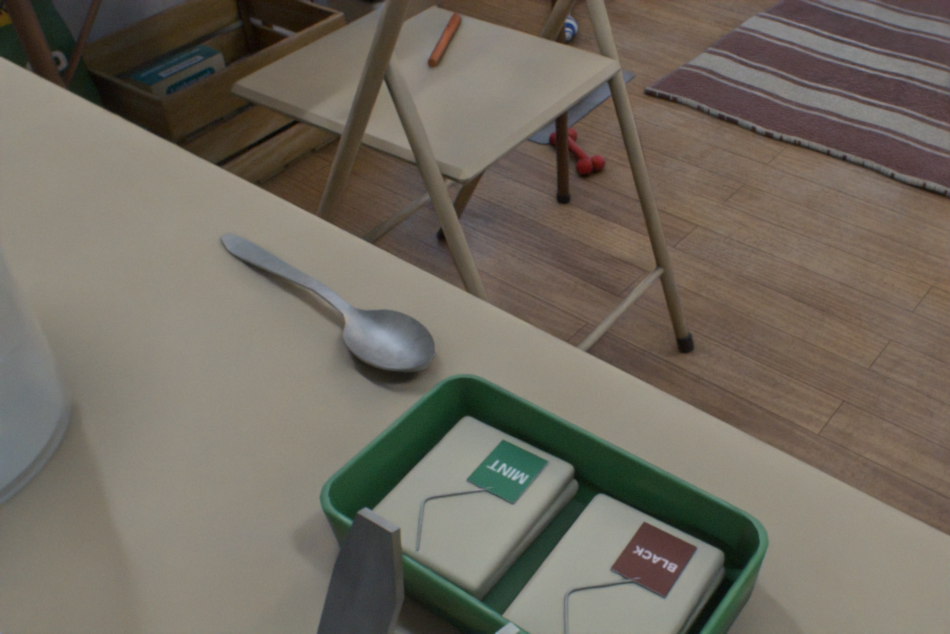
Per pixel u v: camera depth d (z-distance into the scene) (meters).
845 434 1.373
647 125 2.009
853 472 1.322
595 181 1.855
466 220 1.764
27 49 0.919
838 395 1.430
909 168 1.858
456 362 0.410
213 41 1.978
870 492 1.296
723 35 2.317
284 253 0.467
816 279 1.631
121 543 0.342
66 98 0.581
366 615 0.135
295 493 0.358
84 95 1.617
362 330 0.419
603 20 1.232
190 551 0.340
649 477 0.330
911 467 1.328
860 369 1.470
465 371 0.406
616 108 1.296
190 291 0.446
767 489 0.358
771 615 0.319
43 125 0.558
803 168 1.884
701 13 2.409
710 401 1.423
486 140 1.092
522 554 0.334
